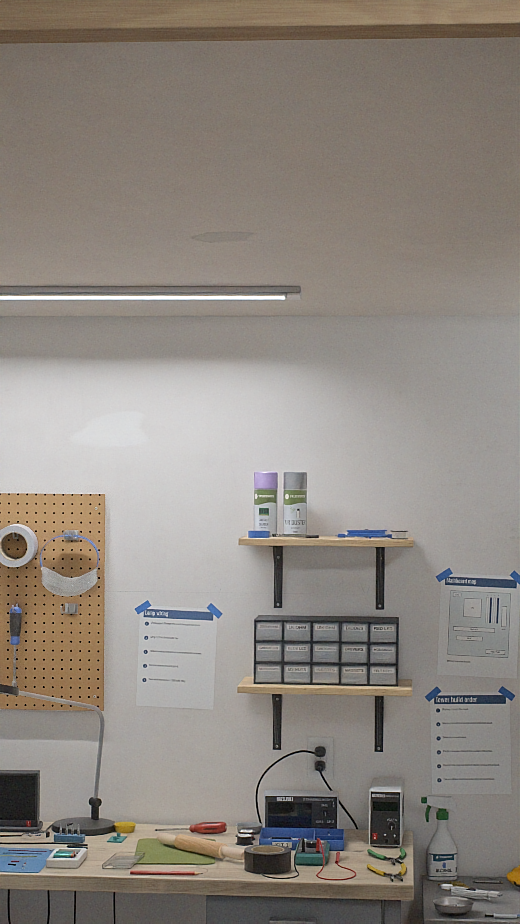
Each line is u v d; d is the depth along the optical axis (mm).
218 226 4061
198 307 4848
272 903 4300
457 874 4879
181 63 3065
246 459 4930
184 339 4945
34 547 4908
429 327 4887
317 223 4021
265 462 4926
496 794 4871
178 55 3029
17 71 3118
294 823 4765
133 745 4955
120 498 4959
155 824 4929
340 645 4739
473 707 4876
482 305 4763
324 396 4913
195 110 3298
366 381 4903
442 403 4886
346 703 4906
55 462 4975
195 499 4942
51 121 3374
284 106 3267
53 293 4651
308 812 4764
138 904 4952
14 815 4825
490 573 4874
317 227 4053
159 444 4951
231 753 4932
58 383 4975
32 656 4957
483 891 4595
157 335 4951
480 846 4874
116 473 4961
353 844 4686
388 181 3703
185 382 4945
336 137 3433
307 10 2545
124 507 4958
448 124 3347
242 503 4931
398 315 4894
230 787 4932
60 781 4971
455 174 3647
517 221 3974
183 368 4946
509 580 4869
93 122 3375
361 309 4834
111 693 4960
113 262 4396
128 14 2567
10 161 3620
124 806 4956
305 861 4426
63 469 4973
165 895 4946
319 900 4290
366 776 4901
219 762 4934
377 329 4899
